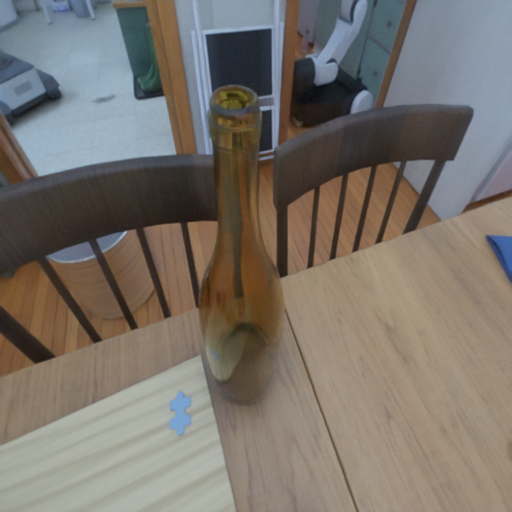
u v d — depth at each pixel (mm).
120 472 282
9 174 1268
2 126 1194
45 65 2464
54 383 330
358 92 2048
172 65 1237
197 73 1231
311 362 361
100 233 387
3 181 1291
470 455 311
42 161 1733
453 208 1514
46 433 297
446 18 1346
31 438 293
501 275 454
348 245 1480
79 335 1139
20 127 1923
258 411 326
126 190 364
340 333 385
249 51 1252
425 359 370
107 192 358
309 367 357
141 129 1977
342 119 437
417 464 304
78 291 1033
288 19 1294
